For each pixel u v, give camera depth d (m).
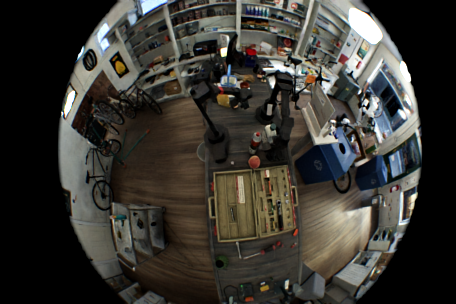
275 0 0.711
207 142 0.817
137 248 0.678
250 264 0.516
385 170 0.805
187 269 1.003
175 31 1.119
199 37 1.437
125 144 1.717
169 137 1.807
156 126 1.893
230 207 0.661
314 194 1.511
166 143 1.762
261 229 0.603
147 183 1.473
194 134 1.839
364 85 1.550
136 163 1.583
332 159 0.926
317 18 0.805
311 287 0.407
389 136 1.044
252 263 0.519
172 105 2.095
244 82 1.036
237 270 0.495
